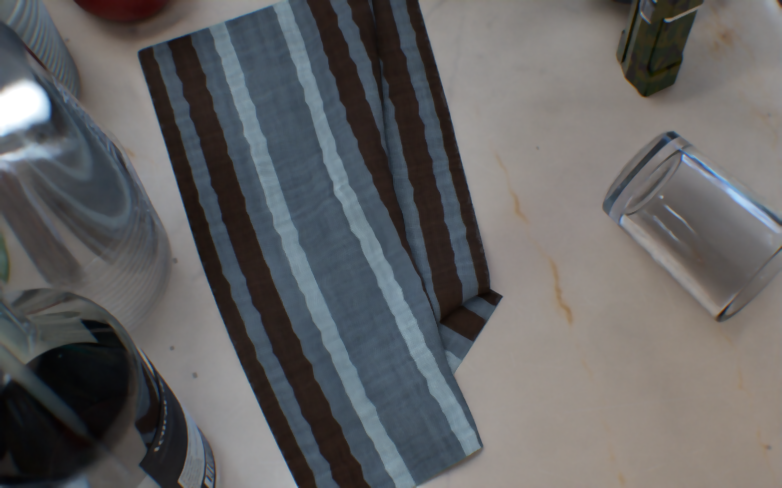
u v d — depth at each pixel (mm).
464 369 635
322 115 678
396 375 621
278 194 670
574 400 628
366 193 654
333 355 636
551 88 689
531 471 616
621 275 650
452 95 689
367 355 628
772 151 672
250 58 699
